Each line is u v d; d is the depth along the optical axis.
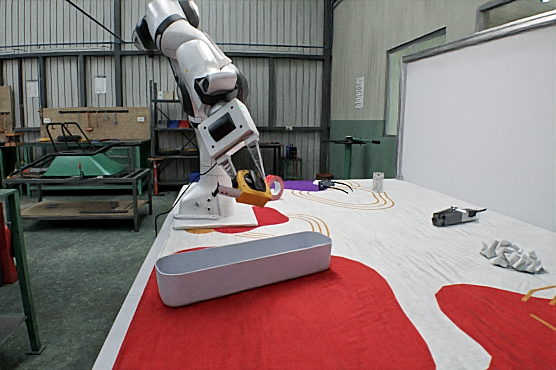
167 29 0.891
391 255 0.874
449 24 2.786
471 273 0.757
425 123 1.777
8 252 2.340
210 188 1.144
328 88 6.204
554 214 1.029
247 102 6.162
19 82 5.553
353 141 4.470
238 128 0.693
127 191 5.776
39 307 2.097
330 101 6.348
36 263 2.769
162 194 5.515
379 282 0.725
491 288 0.681
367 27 4.539
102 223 3.962
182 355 0.488
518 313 0.579
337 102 5.874
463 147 1.488
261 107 6.206
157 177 6.022
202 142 1.116
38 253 2.987
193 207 1.145
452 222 1.124
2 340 1.401
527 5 3.673
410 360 0.476
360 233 1.047
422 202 1.457
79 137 5.390
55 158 3.616
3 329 1.483
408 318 0.586
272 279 0.702
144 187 6.100
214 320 0.582
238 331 0.552
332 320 0.585
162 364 0.467
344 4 5.417
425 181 1.787
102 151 3.985
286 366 0.470
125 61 5.814
